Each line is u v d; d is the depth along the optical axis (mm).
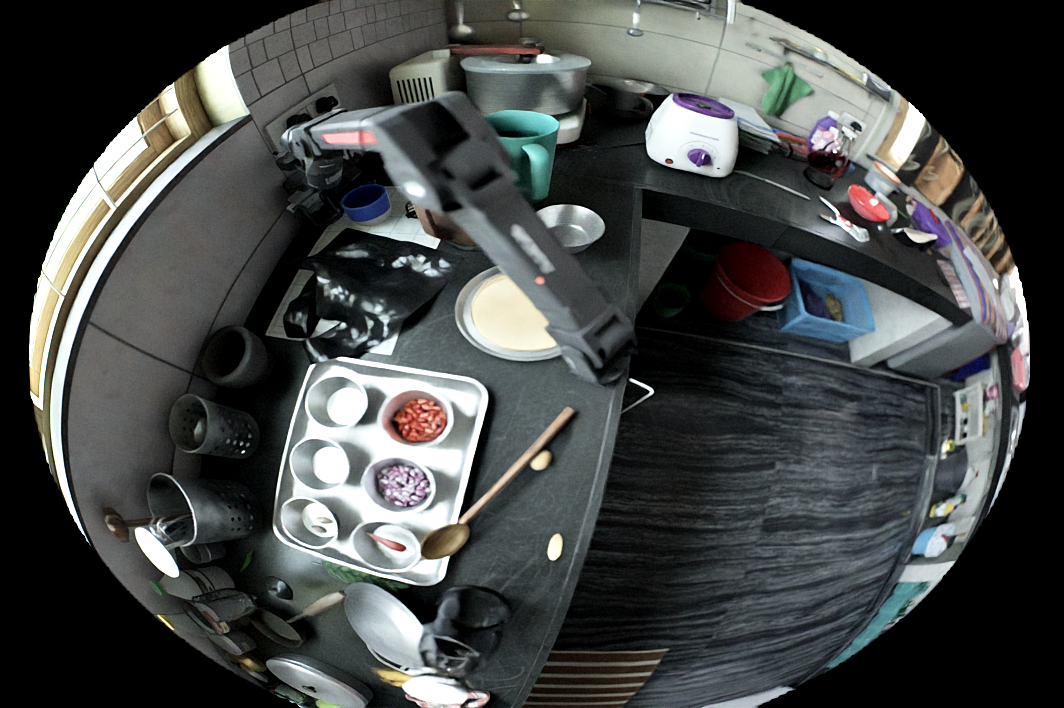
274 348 559
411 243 615
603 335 425
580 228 641
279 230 591
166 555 199
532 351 555
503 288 587
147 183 274
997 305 537
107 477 228
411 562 410
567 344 444
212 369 458
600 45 718
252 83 272
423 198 302
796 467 1248
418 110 240
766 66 585
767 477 1239
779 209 695
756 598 1020
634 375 1397
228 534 358
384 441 505
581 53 777
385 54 531
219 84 217
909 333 974
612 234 642
